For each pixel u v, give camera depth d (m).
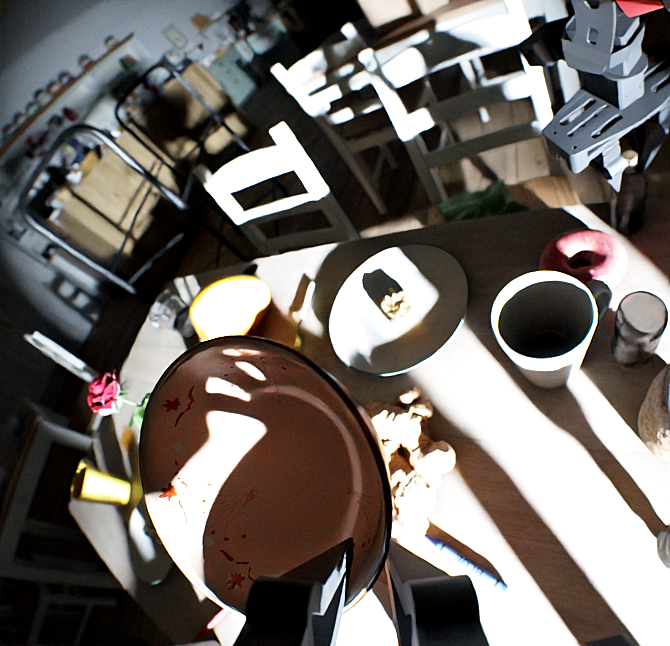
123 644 0.069
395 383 0.418
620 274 0.310
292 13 3.840
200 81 3.279
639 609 0.186
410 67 0.692
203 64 4.767
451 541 0.297
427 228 0.515
